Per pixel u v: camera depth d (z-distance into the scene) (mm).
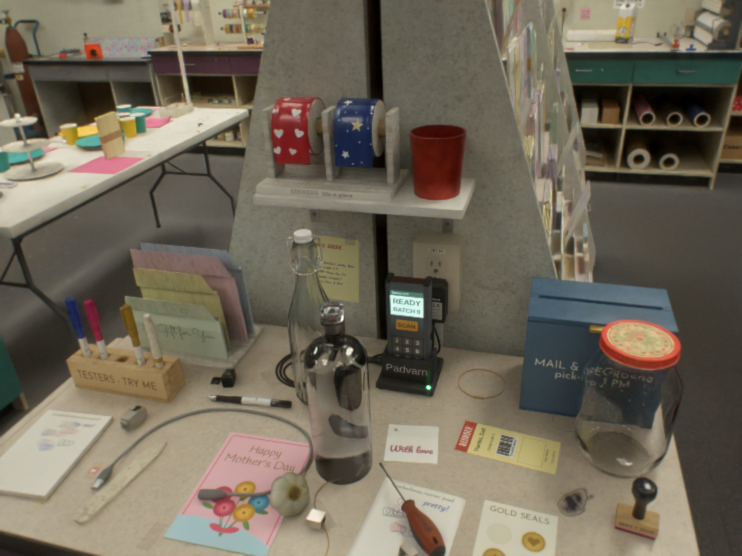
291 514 697
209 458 799
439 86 833
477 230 918
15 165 2708
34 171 2577
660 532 671
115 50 5526
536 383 832
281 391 918
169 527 701
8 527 711
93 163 2687
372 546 668
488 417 848
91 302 881
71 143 2978
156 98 5252
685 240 3455
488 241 922
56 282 3291
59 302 3090
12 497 752
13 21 5908
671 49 3871
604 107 4185
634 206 3940
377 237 1008
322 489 744
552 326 784
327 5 824
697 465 1956
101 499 737
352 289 1032
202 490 735
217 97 5485
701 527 1747
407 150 889
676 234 3531
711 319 2715
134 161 2690
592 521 687
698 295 2906
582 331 775
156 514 720
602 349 694
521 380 919
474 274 955
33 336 2809
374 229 977
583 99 4461
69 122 5978
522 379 836
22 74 5760
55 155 2831
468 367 953
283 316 1104
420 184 804
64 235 3877
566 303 809
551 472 753
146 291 996
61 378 2510
